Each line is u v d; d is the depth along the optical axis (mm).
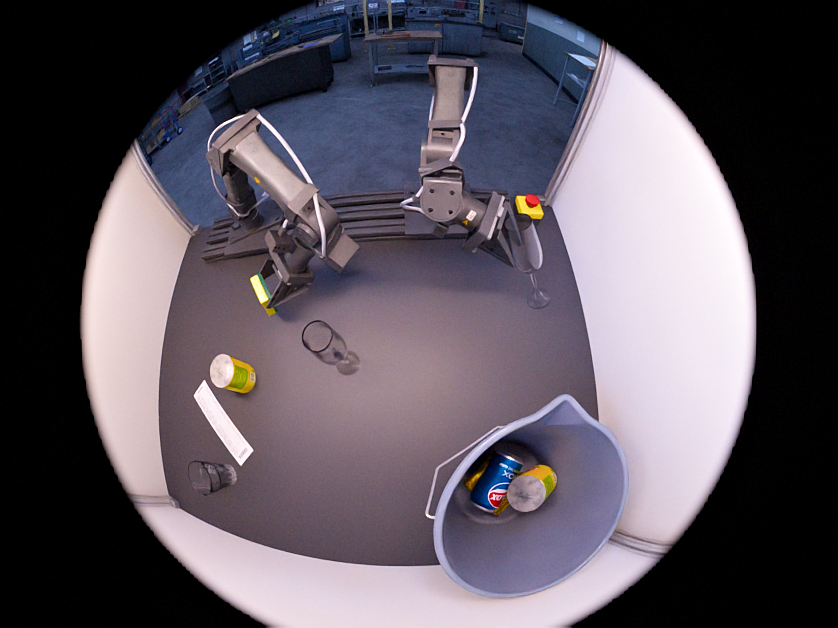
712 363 239
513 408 608
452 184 371
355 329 668
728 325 199
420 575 434
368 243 745
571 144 557
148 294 574
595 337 628
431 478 560
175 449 544
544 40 2503
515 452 570
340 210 736
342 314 680
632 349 478
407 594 350
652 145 296
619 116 355
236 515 501
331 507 532
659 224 355
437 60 367
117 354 409
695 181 215
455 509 506
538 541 393
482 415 605
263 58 1917
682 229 293
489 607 273
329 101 2547
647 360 426
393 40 1963
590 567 304
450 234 735
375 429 595
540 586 252
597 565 298
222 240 733
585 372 632
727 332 202
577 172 609
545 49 2688
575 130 518
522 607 245
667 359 365
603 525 296
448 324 672
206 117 2956
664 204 326
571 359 643
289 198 401
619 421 504
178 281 722
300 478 552
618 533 372
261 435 581
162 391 600
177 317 679
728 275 190
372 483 555
